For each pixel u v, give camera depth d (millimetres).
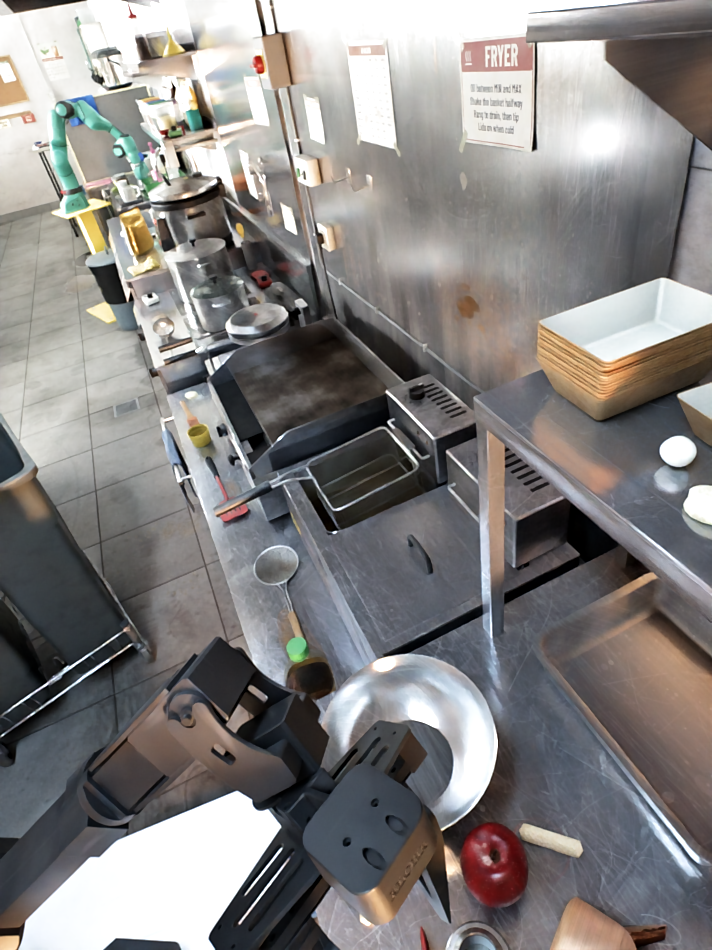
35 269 5996
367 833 254
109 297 4141
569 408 605
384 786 270
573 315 600
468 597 1027
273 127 2004
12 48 7178
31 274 5876
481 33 882
